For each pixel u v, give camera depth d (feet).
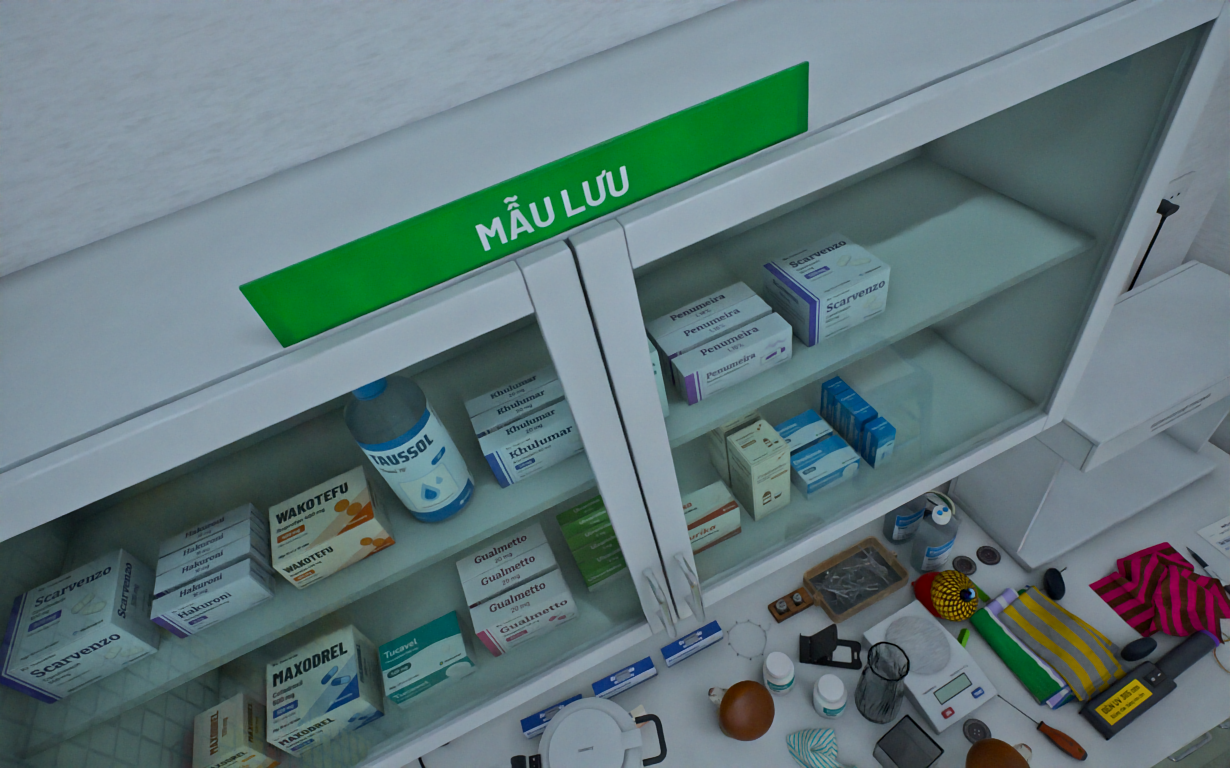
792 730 4.047
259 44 1.783
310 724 2.415
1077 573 4.344
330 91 1.918
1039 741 3.746
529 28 2.025
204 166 1.910
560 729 3.228
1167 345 3.721
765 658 4.380
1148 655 3.931
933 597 4.161
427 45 1.944
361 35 1.863
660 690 4.377
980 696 3.889
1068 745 3.637
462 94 2.066
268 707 2.467
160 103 1.778
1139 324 3.867
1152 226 4.178
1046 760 3.678
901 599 4.464
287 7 1.758
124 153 1.815
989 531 4.605
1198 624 3.933
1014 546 4.415
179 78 1.760
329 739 2.530
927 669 3.955
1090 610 4.170
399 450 1.790
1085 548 4.446
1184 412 3.606
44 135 1.723
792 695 4.186
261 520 2.123
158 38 1.692
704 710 4.233
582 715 3.252
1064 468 4.780
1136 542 4.404
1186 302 3.908
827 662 4.275
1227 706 3.678
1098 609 4.164
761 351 2.150
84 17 1.613
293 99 1.894
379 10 1.843
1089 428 3.457
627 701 4.372
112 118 1.757
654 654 4.554
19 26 1.578
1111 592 4.213
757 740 4.049
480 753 4.336
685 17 2.193
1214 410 4.398
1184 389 3.501
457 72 2.021
